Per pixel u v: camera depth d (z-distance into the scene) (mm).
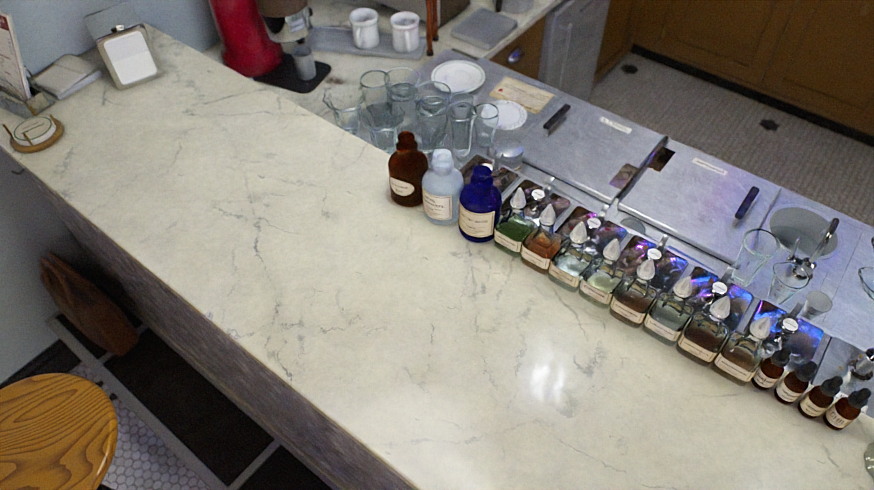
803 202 1421
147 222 1213
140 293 1680
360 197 1246
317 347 1028
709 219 1366
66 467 1165
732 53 2789
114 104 1456
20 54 1353
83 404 1248
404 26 1782
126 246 1174
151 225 1207
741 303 1137
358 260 1143
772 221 1442
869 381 1032
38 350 1931
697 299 1144
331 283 1111
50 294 1740
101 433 1208
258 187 1269
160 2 1708
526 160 1505
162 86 1497
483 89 1709
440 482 884
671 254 1213
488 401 962
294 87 1751
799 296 1255
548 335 1035
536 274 1116
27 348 1894
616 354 1010
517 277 1113
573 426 933
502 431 931
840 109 2630
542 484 879
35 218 1715
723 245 1318
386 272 1125
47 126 1371
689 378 980
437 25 1862
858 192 2537
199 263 1145
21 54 1480
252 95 1466
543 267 1097
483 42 1884
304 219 1210
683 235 1339
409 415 949
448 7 1911
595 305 1072
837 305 1239
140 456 1879
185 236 1188
